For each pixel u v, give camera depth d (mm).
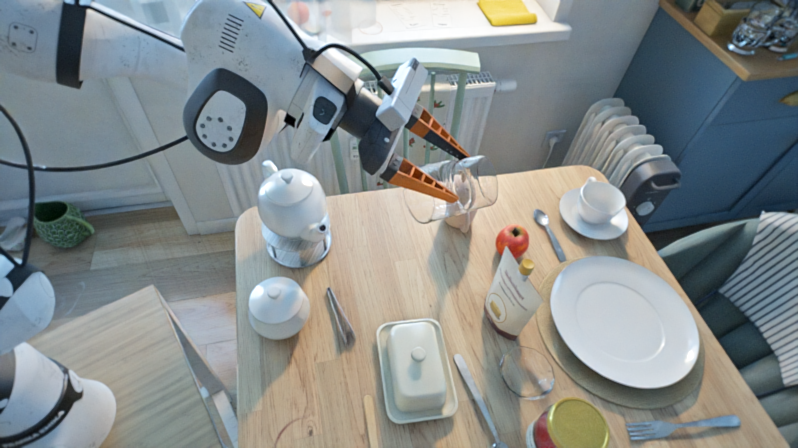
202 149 515
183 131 1455
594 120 1512
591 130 1548
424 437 713
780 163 1615
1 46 463
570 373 787
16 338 520
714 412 764
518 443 716
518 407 750
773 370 1019
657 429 739
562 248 955
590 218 958
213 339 1572
